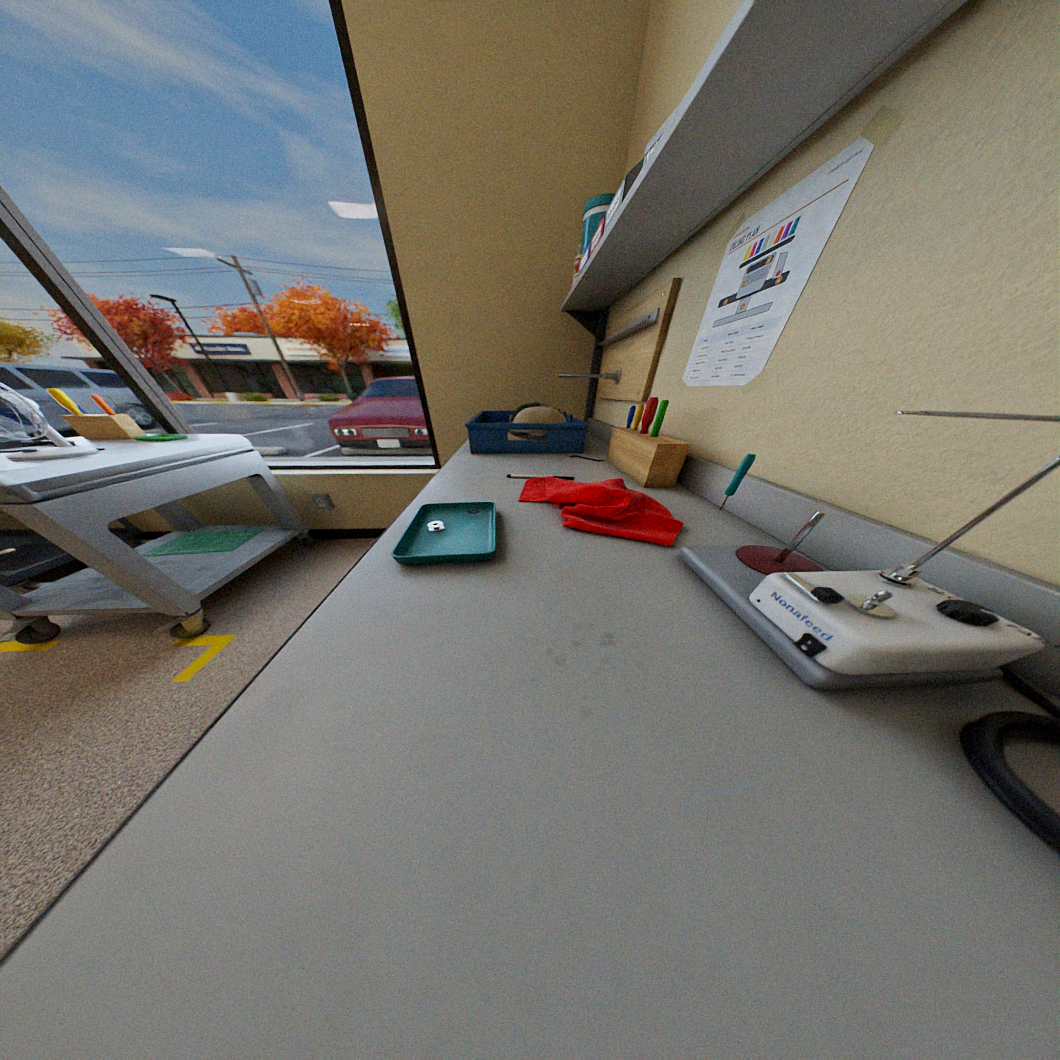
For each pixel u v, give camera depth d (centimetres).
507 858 11.2
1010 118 19.6
